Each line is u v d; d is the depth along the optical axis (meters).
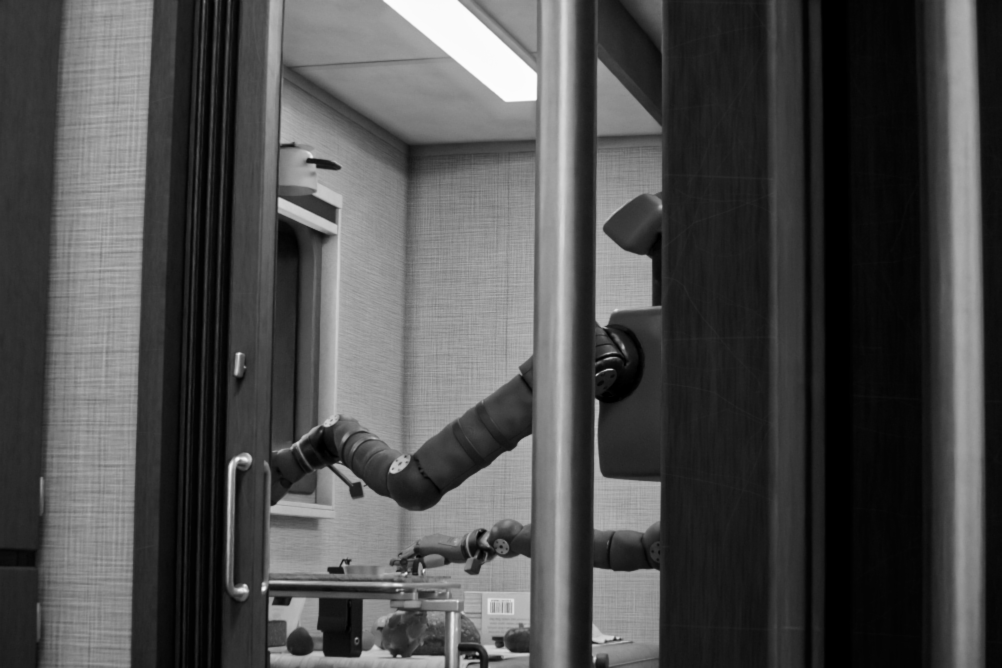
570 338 0.683
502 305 5.105
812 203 0.690
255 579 2.191
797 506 0.639
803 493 0.653
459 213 5.164
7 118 2.133
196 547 2.215
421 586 3.187
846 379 0.783
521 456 5.049
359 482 3.582
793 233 0.640
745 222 0.606
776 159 0.608
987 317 0.700
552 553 0.675
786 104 0.631
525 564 5.015
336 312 4.567
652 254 3.434
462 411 5.102
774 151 0.608
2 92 2.123
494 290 5.116
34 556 2.215
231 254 2.243
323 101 4.619
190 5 2.275
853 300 0.713
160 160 2.220
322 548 4.568
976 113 0.660
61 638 2.201
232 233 2.246
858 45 0.723
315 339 4.527
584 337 0.685
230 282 2.240
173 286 2.223
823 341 0.712
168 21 2.238
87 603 2.197
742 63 0.612
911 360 0.705
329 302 4.574
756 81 0.610
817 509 0.688
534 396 0.688
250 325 2.218
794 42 0.654
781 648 0.601
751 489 0.597
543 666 0.672
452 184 5.177
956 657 0.636
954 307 0.649
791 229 0.636
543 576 0.676
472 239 5.147
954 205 0.653
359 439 3.434
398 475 3.253
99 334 2.229
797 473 0.640
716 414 0.602
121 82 2.258
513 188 5.133
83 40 2.277
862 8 0.724
